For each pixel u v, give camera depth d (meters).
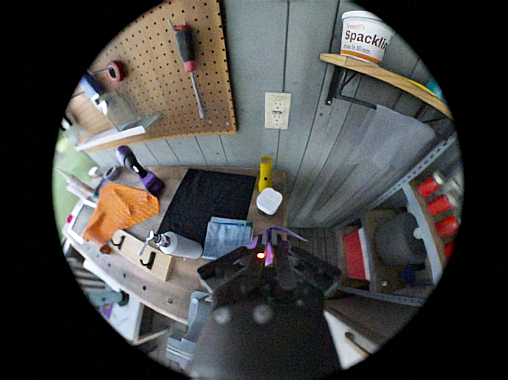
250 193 0.467
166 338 0.560
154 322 0.631
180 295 0.265
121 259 0.300
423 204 0.327
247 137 0.417
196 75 0.229
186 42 0.144
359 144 0.262
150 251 0.320
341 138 0.367
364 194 0.632
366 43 0.094
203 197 0.462
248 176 0.512
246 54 0.206
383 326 0.227
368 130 0.202
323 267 0.089
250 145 0.446
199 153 0.496
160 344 0.509
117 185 0.493
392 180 0.491
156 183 0.449
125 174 0.560
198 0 0.093
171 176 0.530
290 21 0.138
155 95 0.259
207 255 0.326
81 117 0.257
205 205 0.443
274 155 0.475
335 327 0.378
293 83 0.256
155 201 0.450
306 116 0.329
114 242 0.318
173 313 0.229
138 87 0.228
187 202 0.450
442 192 0.348
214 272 0.093
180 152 0.495
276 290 0.072
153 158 0.537
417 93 0.102
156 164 0.577
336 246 1.089
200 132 0.380
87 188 0.393
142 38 0.129
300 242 1.149
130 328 0.352
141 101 0.267
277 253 0.117
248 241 0.366
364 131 0.229
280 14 0.129
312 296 0.064
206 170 0.538
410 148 0.201
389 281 0.457
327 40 0.156
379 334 0.199
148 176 0.432
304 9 0.113
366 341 0.193
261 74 0.246
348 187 0.592
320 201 0.742
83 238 0.279
